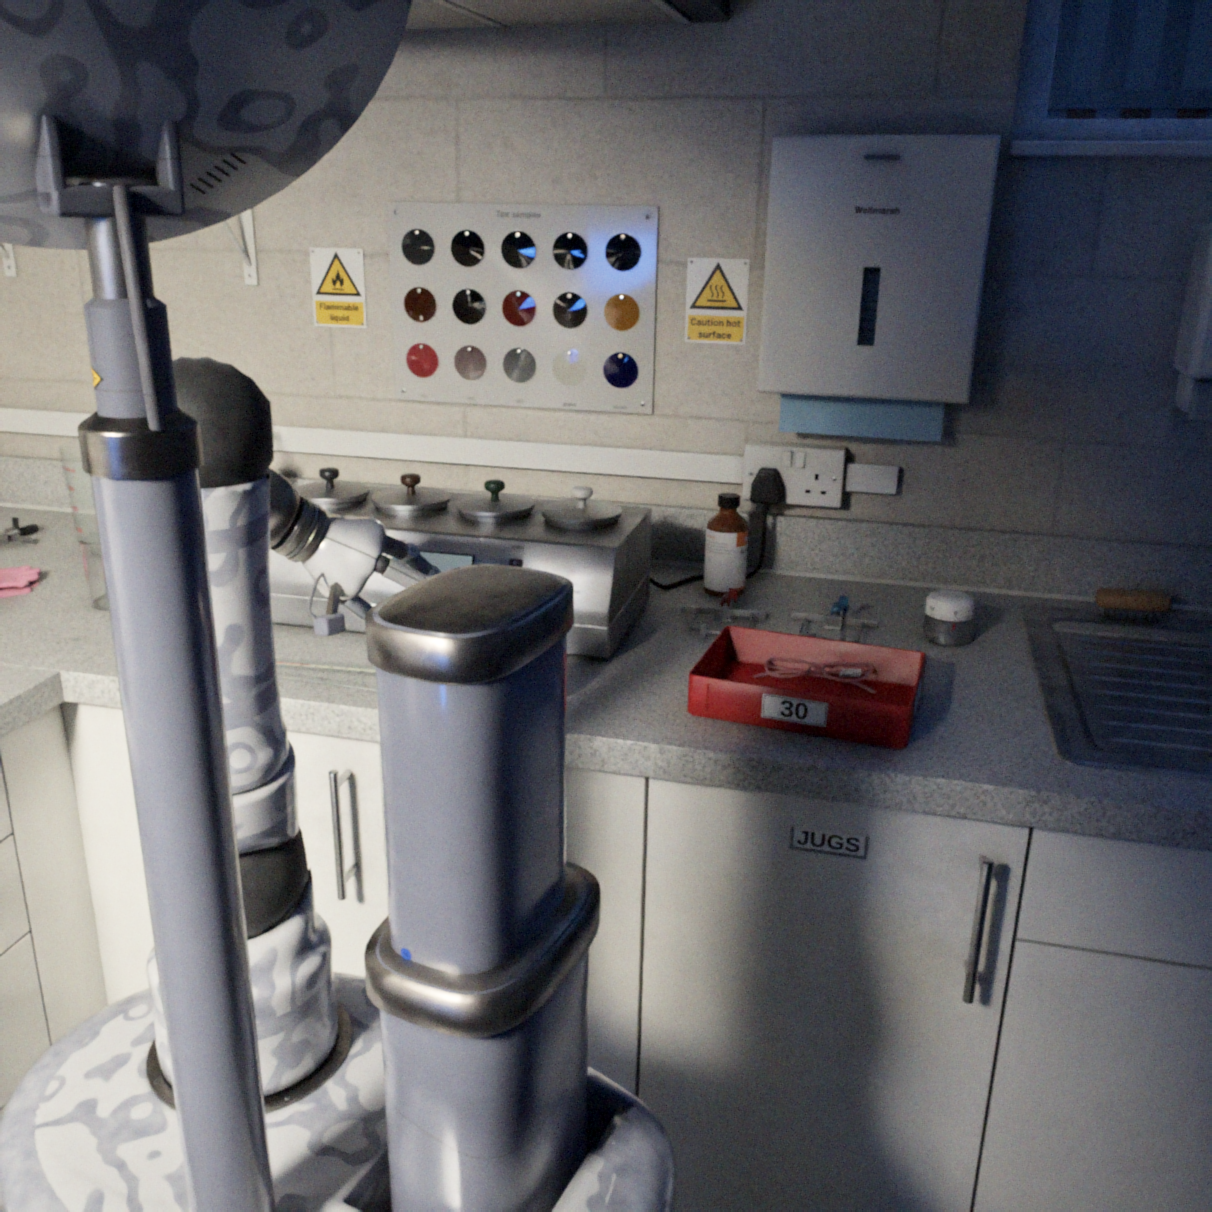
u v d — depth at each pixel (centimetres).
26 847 140.2
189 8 50.0
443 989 71.4
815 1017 131.8
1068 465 165.0
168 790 62.6
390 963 73.7
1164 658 148.0
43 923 144.5
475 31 165.7
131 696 61.0
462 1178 76.0
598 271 171.7
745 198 164.1
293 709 132.1
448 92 169.4
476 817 69.1
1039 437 164.7
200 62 52.5
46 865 144.0
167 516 58.0
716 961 132.6
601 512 150.5
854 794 118.5
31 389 203.0
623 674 140.0
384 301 182.0
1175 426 159.9
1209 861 114.7
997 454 166.9
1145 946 119.3
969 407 165.7
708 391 174.1
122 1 48.4
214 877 65.3
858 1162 136.8
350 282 182.0
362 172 176.3
